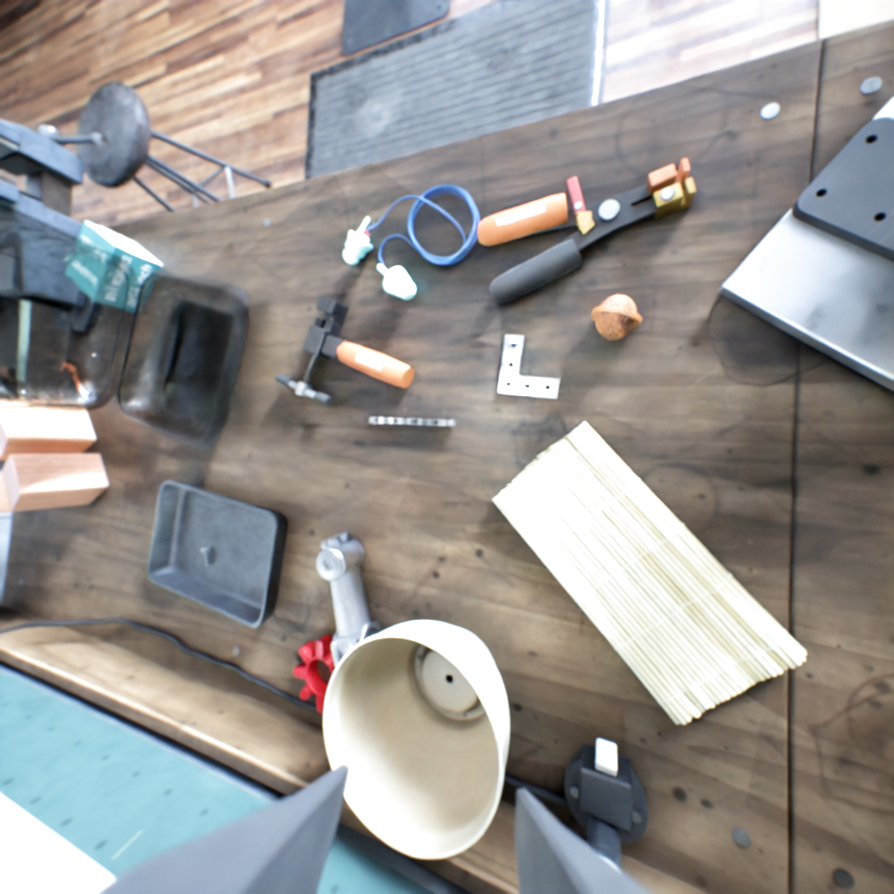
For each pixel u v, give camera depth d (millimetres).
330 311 457
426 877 341
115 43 2259
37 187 630
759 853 309
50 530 696
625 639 340
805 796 300
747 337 324
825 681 297
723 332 330
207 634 544
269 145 1797
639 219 348
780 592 309
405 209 453
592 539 355
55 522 692
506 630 388
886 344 279
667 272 348
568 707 364
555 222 373
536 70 1333
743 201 329
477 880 318
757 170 326
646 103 360
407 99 1522
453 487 416
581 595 354
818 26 1057
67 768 405
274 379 517
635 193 353
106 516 641
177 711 477
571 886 76
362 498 458
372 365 431
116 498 633
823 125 312
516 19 1369
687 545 326
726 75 338
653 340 350
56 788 384
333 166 1648
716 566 318
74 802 371
